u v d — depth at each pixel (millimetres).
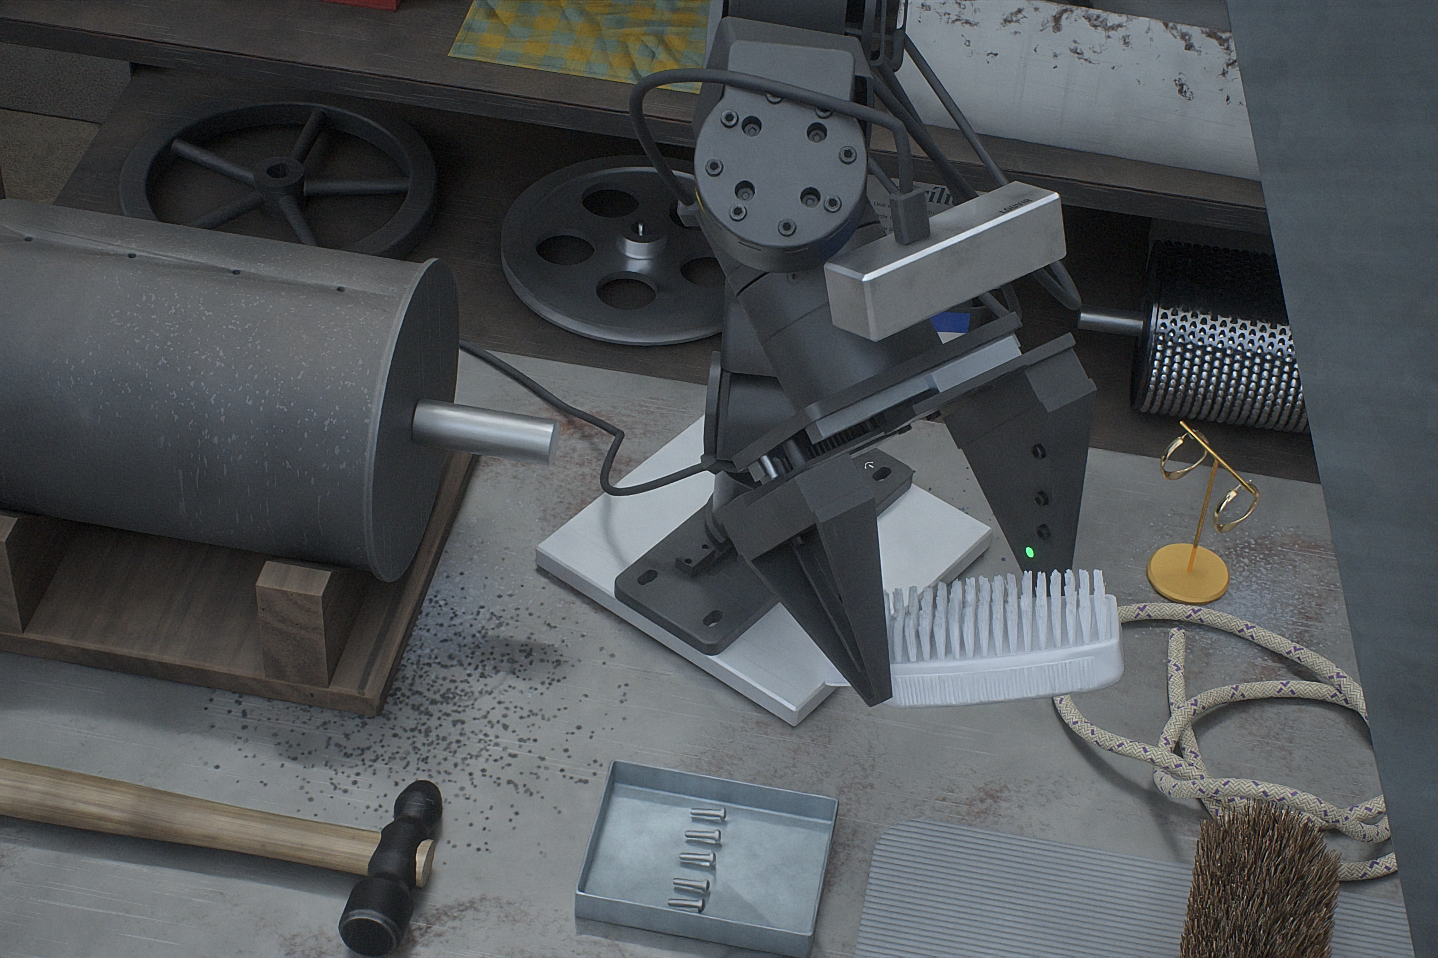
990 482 1021
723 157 891
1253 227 2331
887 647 966
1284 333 2505
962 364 960
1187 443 2605
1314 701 1429
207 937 1275
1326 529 1531
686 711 1400
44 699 1382
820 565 979
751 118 896
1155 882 1326
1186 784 1325
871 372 955
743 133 891
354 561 1357
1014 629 969
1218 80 2281
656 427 1566
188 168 2852
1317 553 1516
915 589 1008
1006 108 2349
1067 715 1398
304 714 1384
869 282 879
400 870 1279
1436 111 683
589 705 1399
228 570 1434
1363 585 773
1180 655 1436
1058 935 1298
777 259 913
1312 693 1423
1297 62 709
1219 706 1423
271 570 1338
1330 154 714
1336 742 1408
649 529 1478
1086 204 2348
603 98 2384
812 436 942
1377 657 782
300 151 2835
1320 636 1466
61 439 1327
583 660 1423
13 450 1336
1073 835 1351
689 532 1464
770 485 969
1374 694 789
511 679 1410
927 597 1003
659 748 1380
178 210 2796
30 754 1354
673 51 2444
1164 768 1360
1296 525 1532
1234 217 2328
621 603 1437
